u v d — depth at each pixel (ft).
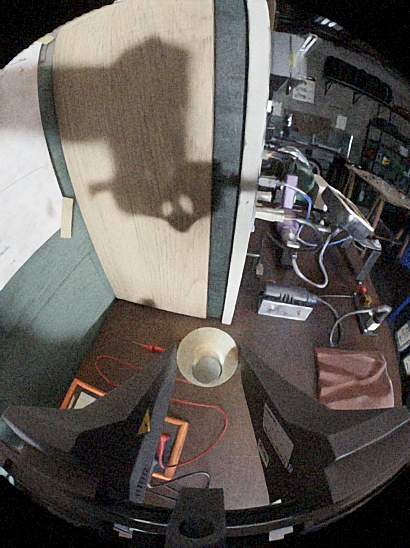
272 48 0.311
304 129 9.774
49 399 0.717
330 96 7.552
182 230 0.789
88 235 0.954
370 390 0.771
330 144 9.873
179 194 0.679
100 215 0.830
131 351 1.060
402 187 8.104
